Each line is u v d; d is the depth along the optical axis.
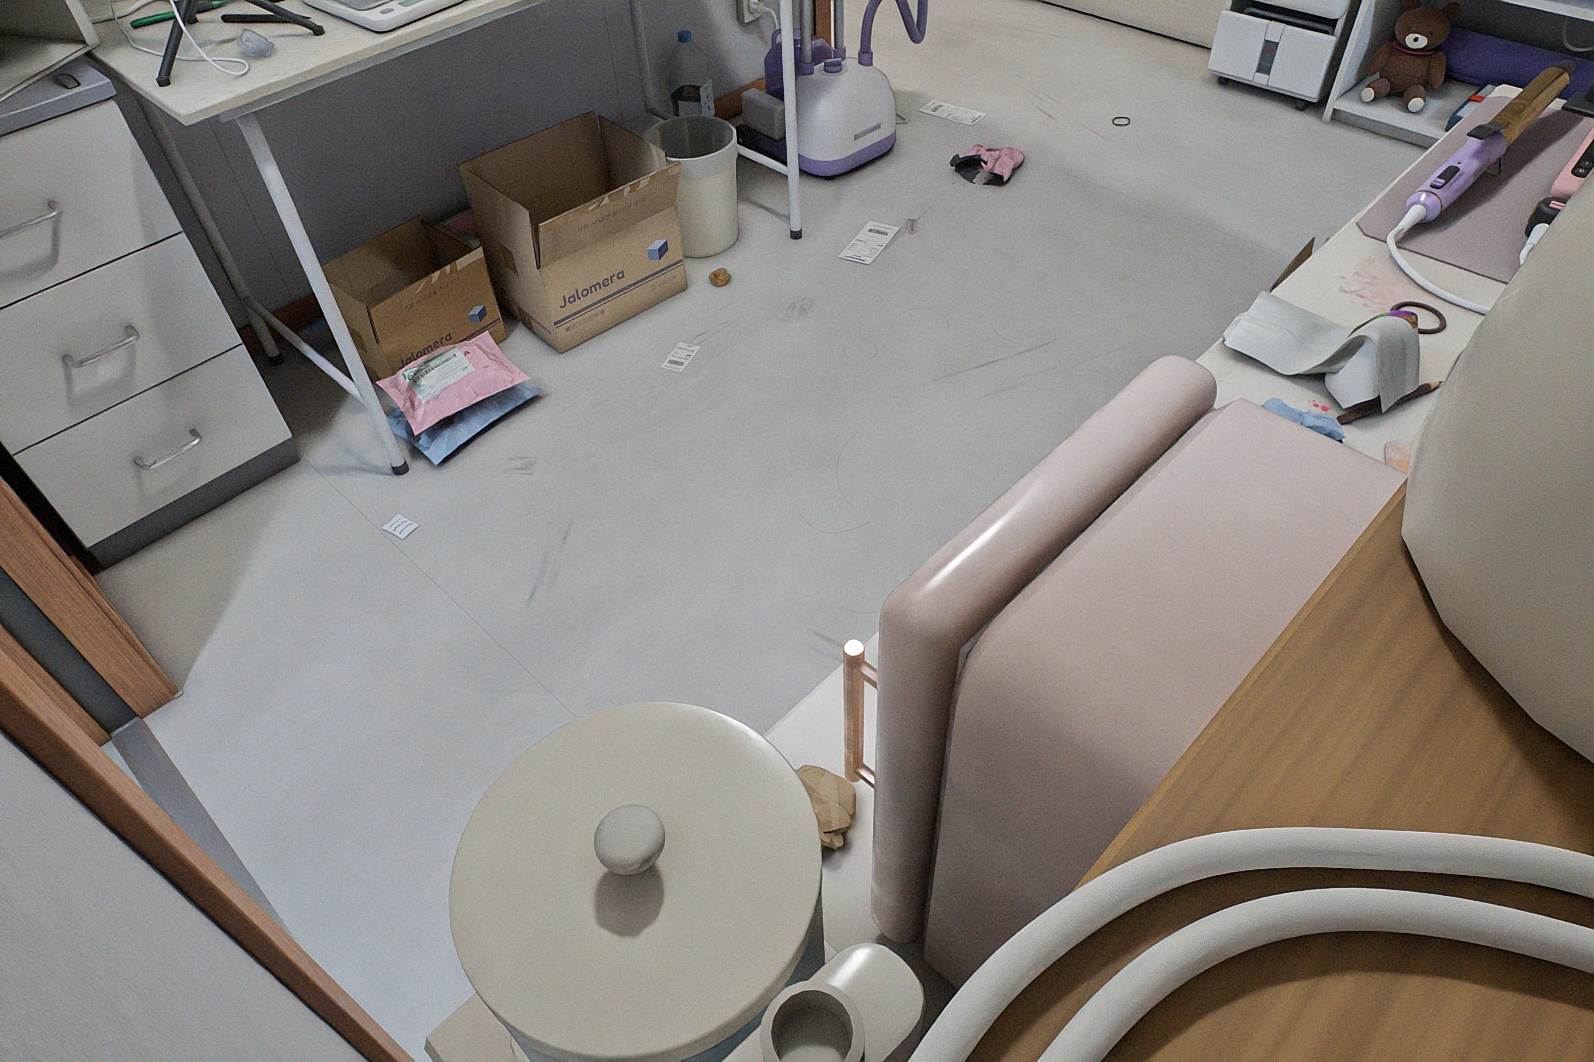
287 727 1.577
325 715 1.589
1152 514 0.355
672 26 2.601
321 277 1.643
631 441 1.987
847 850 0.557
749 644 1.647
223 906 0.483
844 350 2.150
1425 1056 0.151
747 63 2.841
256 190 2.071
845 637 1.648
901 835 0.425
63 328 1.551
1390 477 0.362
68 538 1.873
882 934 0.526
